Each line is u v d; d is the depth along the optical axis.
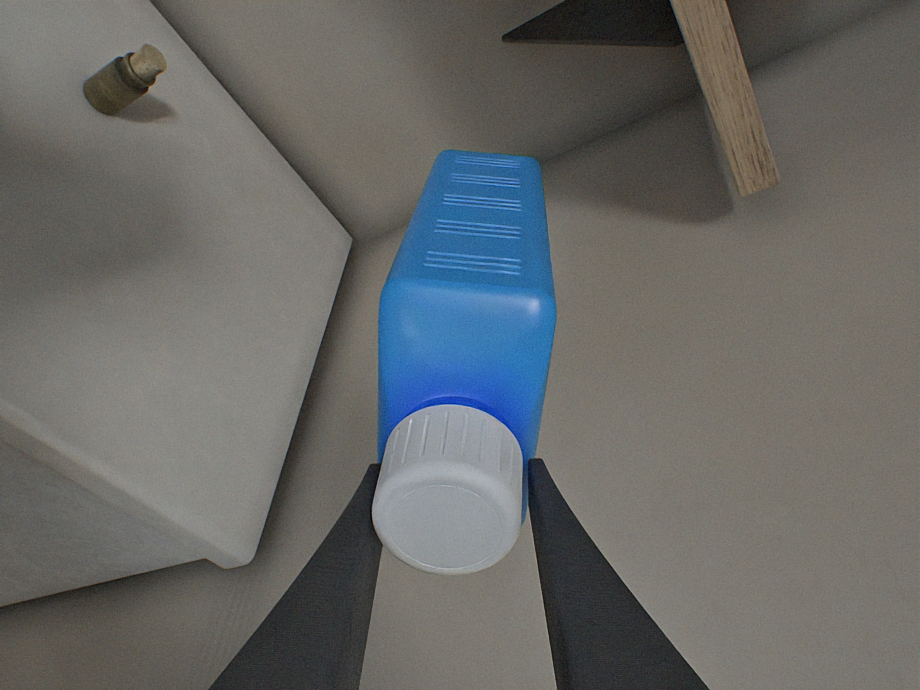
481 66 0.733
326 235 0.850
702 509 0.430
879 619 0.344
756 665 0.359
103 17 0.636
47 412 0.476
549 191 0.762
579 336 0.588
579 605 0.121
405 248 0.180
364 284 0.850
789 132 0.613
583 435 0.517
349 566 0.135
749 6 0.667
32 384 0.473
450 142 0.803
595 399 0.533
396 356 0.163
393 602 0.511
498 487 0.141
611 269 0.622
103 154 0.587
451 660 0.455
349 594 0.127
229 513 0.587
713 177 0.629
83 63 0.599
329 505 0.619
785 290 0.504
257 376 0.668
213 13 0.717
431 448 0.144
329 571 0.133
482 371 0.162
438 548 0.149
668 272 0.581
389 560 0.540
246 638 0.568
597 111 0.759
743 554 0.399
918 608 0.338
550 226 0.717
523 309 0.160
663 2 0.547
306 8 0.705
